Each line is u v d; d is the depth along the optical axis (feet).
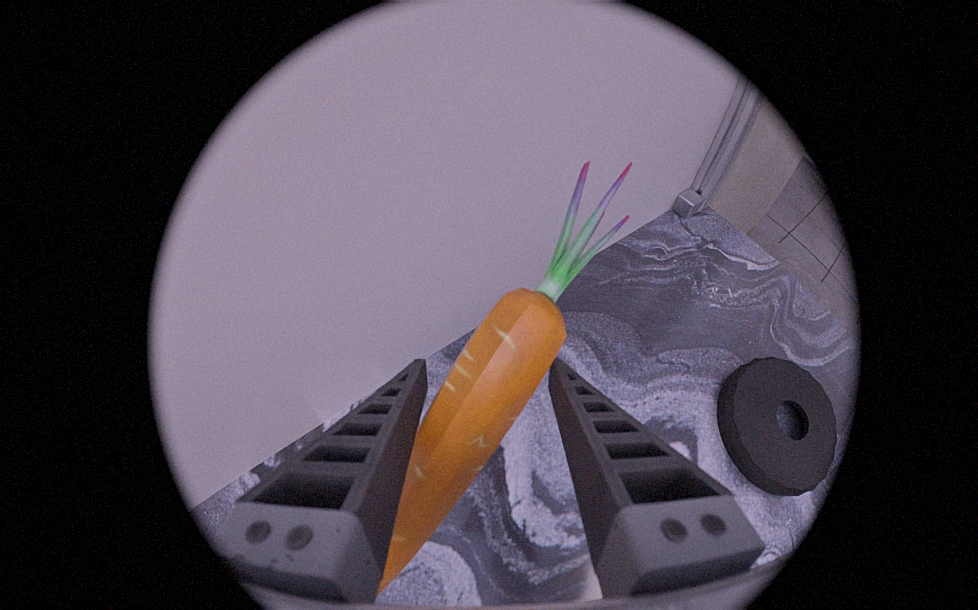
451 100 0.501
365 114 0.440
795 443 0.848
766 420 0.889
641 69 0.672
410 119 0.487
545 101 0.608
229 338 0.569
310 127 0.406
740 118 1.009
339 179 0.492
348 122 0.434
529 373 0.332
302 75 0.345
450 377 0.337
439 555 0.827
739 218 3.811
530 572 0.803
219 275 0.472
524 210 0.835
